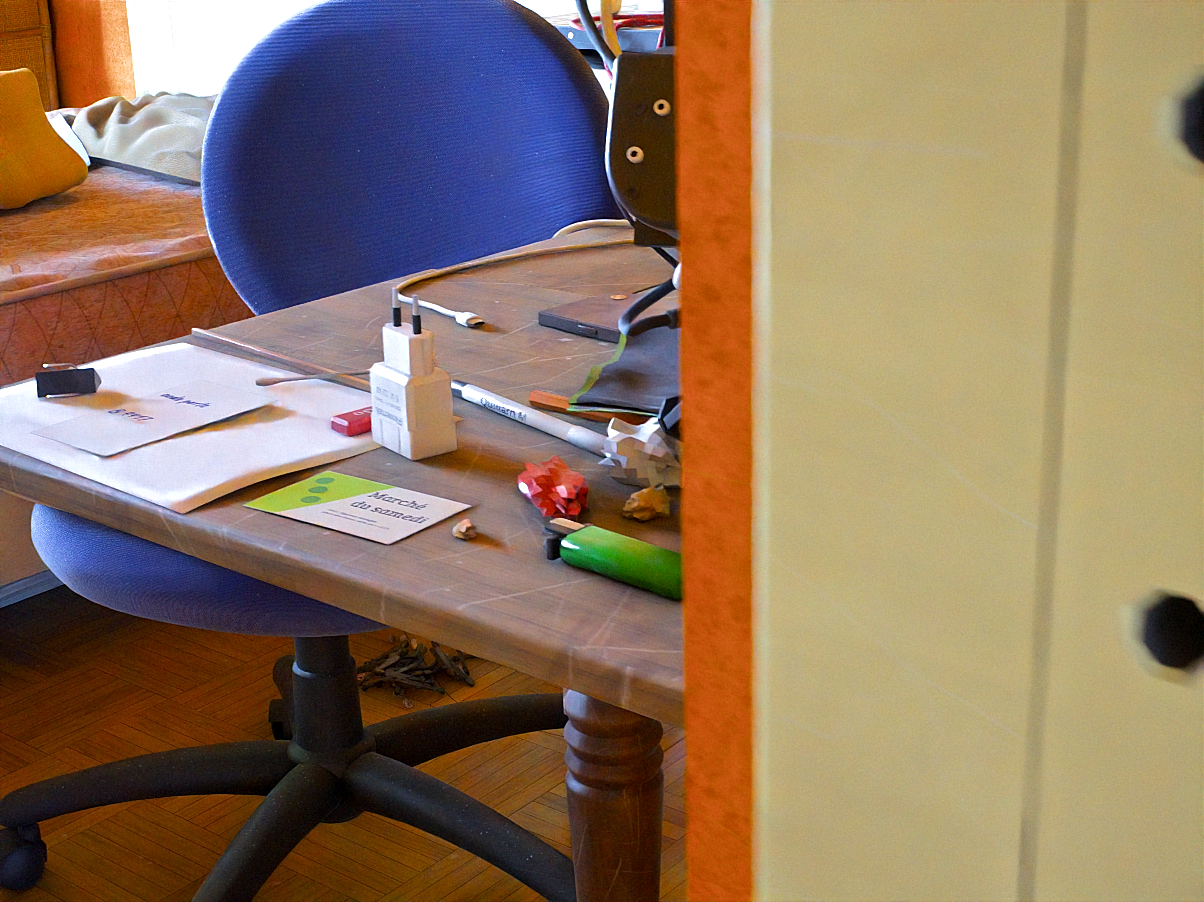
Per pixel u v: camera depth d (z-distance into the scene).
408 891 1.818
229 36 3.616
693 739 0.285
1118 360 0.108
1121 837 0.117
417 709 2.204
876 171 0.115
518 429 0.902
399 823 1.946
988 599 0.118
